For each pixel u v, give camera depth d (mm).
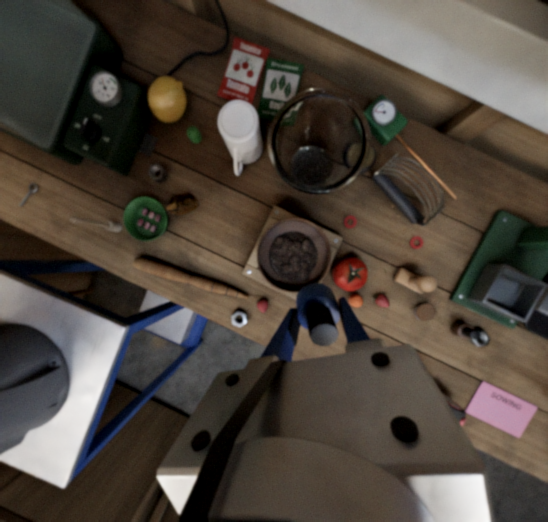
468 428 501
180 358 1145
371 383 74
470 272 467
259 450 51
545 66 293
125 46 473
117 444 1101
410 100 478
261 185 482
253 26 481
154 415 1338
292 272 406
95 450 608
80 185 496
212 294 501
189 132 454
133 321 538
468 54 318
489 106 377
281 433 67
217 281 499
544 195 463
